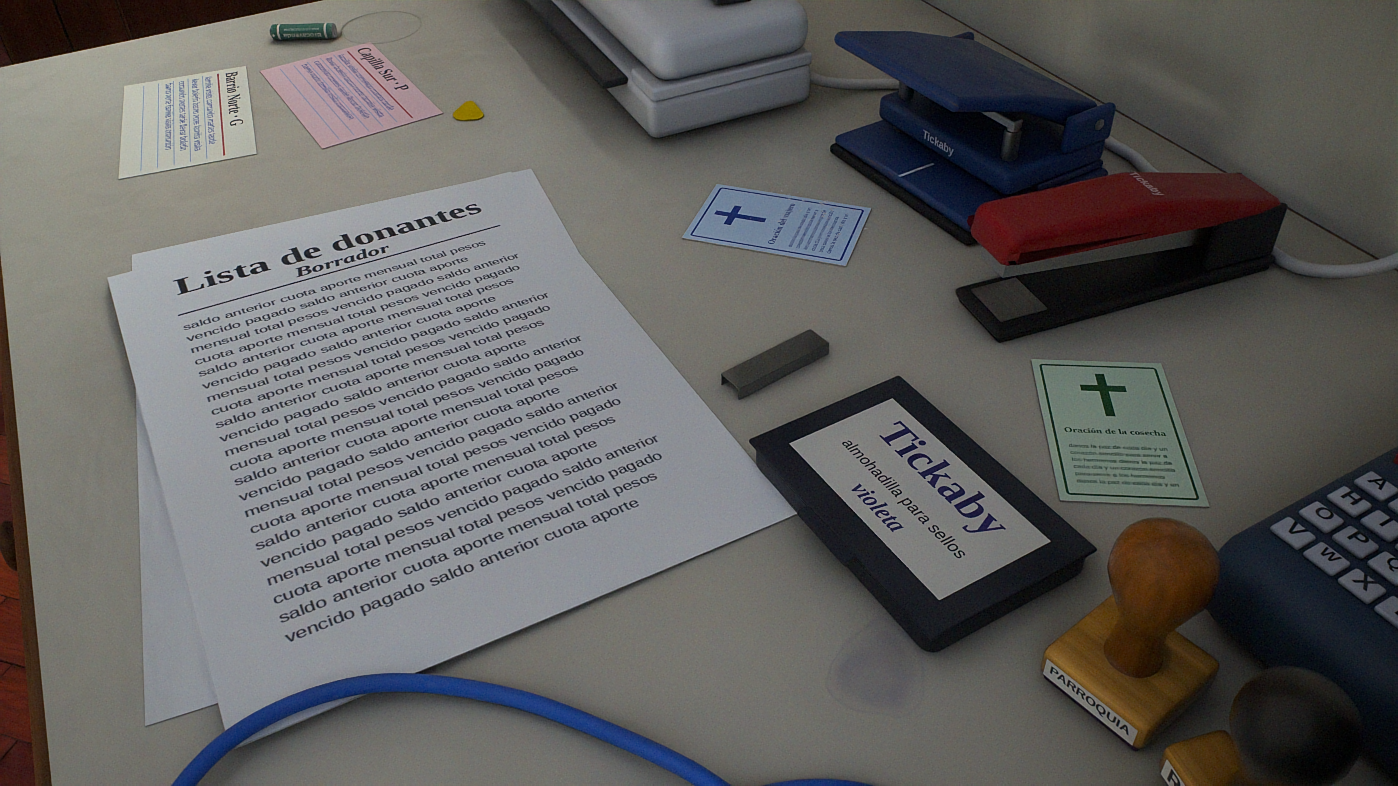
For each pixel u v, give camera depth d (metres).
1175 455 0.455
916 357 0.507
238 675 0.384
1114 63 0.688
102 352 0.527
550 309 0.540
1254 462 0.452
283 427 0.478
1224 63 0.617
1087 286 0.530
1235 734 0.299
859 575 0.408
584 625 0.401
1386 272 0.545
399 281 0.558
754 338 0.521
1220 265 0.535
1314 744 0.284
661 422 0.478
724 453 0.464
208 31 0.800
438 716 0.375
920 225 0.588
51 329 0.542
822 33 0.768
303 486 0.452
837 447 0.445
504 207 0.610
